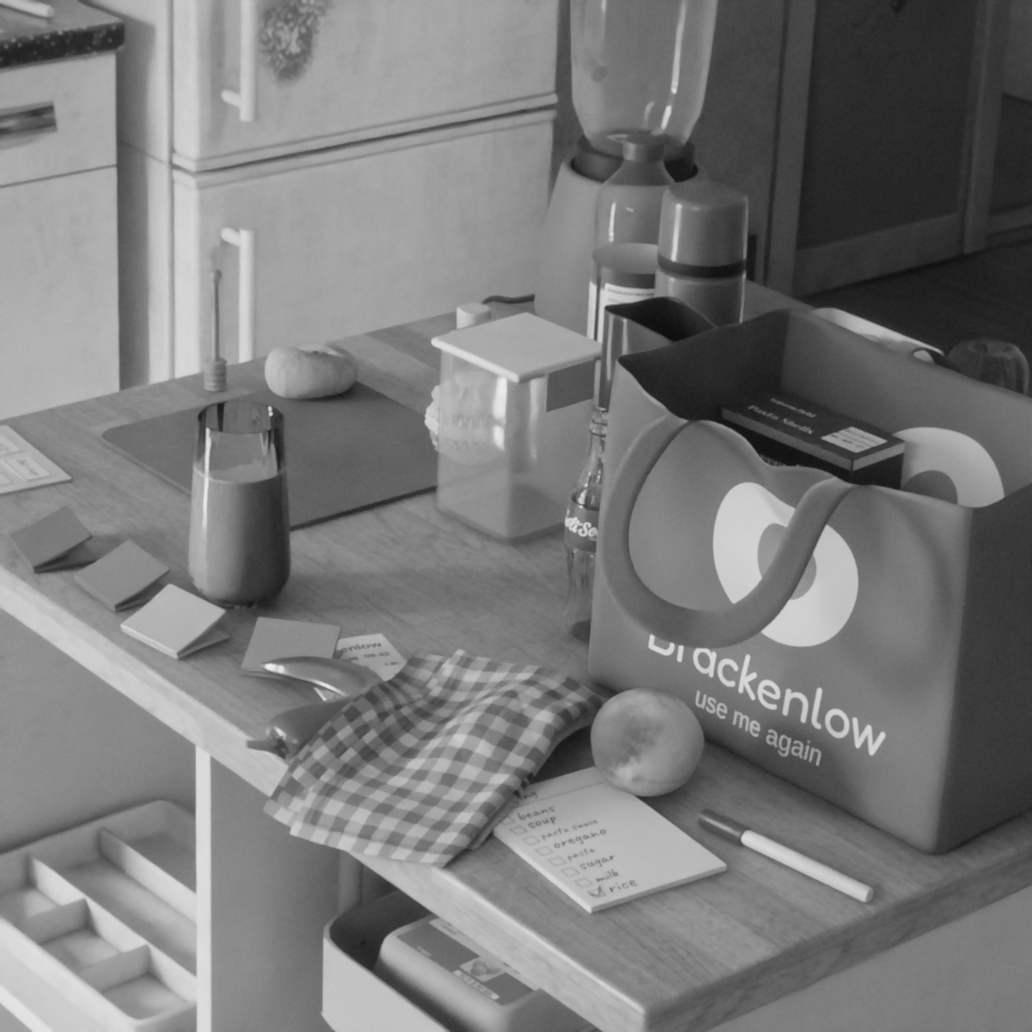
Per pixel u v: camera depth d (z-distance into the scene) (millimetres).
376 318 4066
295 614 2218
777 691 2000
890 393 2111
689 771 1966
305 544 2332
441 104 4008
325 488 2423
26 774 2663
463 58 4005
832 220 5609
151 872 2653
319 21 3831
